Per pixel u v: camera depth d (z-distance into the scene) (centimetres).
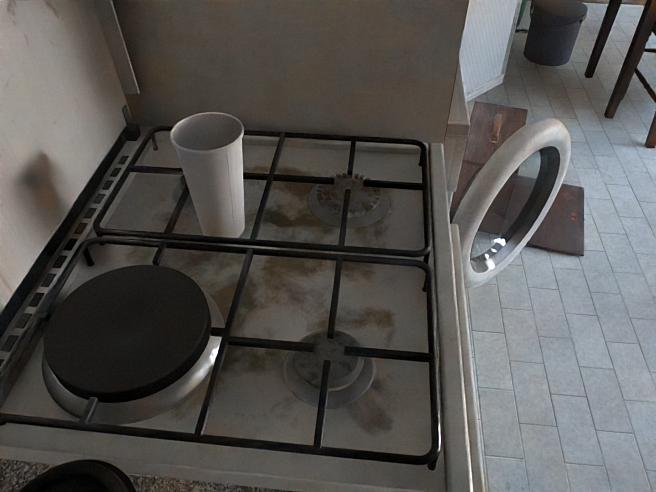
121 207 82.2
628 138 245.6
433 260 74.2
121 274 67.0
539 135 119.6
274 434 56.4
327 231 78.2
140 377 56.6
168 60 89.0
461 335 83.6
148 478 49.2
